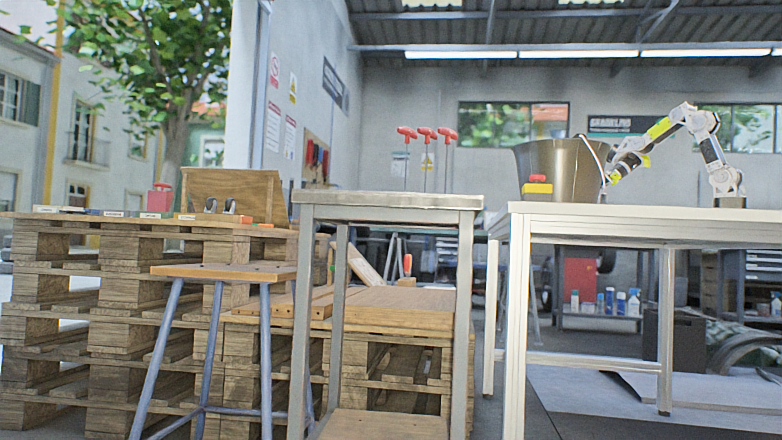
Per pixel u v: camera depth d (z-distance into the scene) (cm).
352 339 155.1
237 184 227.8
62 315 168.4
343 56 695.8
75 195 1817.1
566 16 679.2
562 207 118.3
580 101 794.0
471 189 808.9
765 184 752.4
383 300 166.5
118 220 158.1
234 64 402.6
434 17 700.6
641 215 115.6
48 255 177.2
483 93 814.8
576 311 443.6
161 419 186.3
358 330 146.2
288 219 237.2
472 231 101.4
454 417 99.9
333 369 137.9
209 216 171.2
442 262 808.7
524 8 687.4
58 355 169.1
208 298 164.5
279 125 462.1
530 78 806.2
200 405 141.6
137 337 169.7
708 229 115.2
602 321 528.1
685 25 695.2
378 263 818.8
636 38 679.7
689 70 775.1
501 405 222.7
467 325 100.5
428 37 762.4
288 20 474.8
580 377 281.4
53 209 176.8
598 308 443.8
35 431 170.9
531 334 419.9
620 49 659.5
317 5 564.9
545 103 808.8
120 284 168.9
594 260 697.0
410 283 245.0
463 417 99.7
